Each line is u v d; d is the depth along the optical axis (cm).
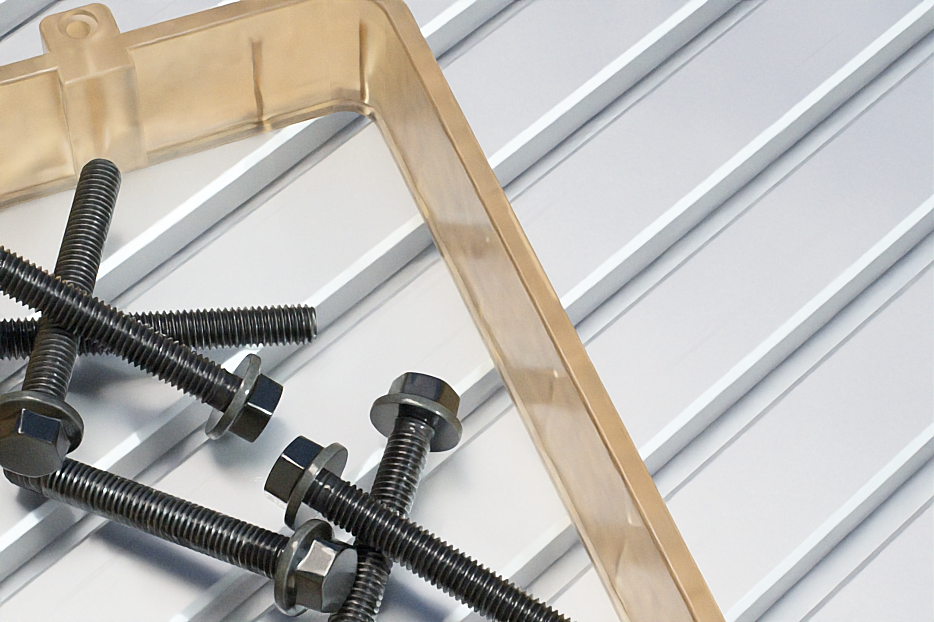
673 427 49.4
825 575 48.9
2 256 47.0
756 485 48.6
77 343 47.9
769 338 50.5
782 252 51.7
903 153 53.2
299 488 45.5
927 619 47.1
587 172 52.8
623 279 52.3
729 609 47.1
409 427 47.5
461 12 55.4
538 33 54.9
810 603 48.6
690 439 50.3
